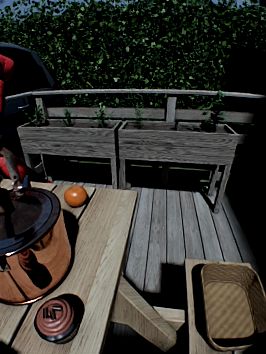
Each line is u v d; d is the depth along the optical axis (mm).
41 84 2199
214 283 591
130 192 576
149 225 1461
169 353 599
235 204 1665
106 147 1449
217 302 534
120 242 408
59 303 241
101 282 326
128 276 1088
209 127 1510
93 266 355
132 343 772
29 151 1594
